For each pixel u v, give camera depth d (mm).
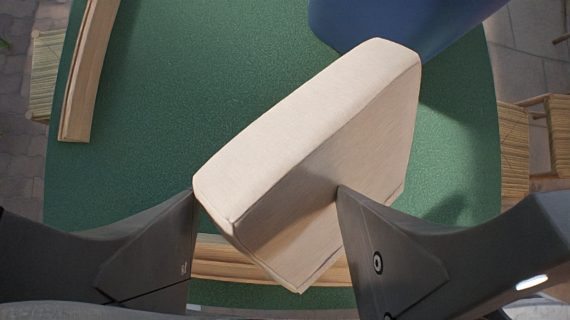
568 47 1256
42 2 1125
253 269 449
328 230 168
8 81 1083
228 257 427
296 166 117
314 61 495
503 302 51
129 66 478
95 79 458
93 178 457
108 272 54
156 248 84
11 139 1060
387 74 132
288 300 459
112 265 56
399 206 481
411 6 271
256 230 120
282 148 116
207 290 453
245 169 115
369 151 150
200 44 488
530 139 1190
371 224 101
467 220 485
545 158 1187
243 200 109
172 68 482
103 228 71
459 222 484
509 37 1235
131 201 459
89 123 457
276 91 487
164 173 466
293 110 129
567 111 827
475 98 506
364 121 134
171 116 475
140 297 69
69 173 455
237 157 119
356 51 146
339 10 371
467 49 515
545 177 856
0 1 1115
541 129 1199
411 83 148
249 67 488
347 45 448
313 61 495
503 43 1228
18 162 1053
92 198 454
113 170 461
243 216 111
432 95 501
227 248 392
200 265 445
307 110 127
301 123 122
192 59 485
